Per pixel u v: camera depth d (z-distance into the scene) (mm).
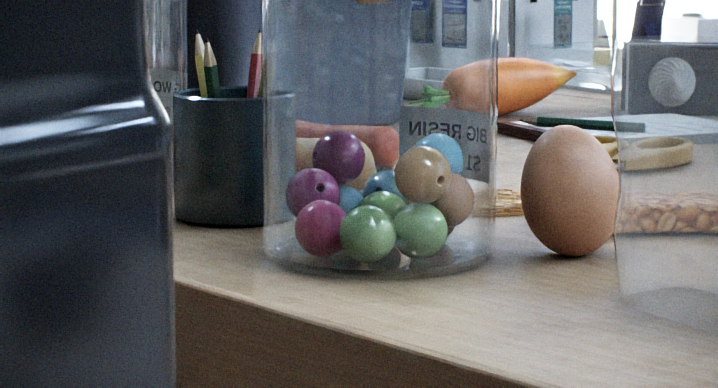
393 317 626
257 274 701
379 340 592
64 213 231
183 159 809
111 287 242
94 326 239
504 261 728
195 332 681
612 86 644
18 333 225
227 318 662
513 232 794
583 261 727
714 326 610
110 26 240
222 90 848
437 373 570
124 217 243
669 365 557
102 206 239
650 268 671
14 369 225
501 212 837
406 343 589
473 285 680
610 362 561
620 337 595
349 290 671
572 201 715
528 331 604
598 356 569
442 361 567
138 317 248
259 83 803
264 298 657
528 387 536
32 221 226
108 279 241
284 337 635
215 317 669
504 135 1146
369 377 598
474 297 659
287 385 636
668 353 572
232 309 659
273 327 639
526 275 699
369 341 596
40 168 226
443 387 568
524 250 752
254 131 798
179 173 814
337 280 690
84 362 238
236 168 798
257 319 647
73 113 233
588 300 653
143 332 250
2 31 220
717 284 662
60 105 231
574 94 1415
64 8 231
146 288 249
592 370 551
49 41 229
